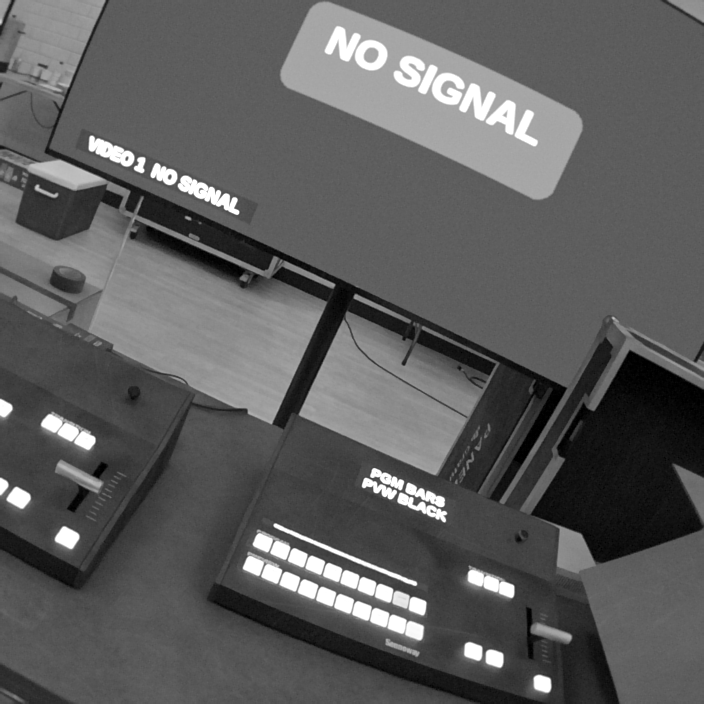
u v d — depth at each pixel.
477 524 1.023
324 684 0.712
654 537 1.402
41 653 0.575
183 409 0.947
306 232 1.424
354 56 1.321
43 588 0.657
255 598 0.757
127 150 1.430
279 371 3.666
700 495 1.063
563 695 0.786
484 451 1.770
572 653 0.951
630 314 1.370
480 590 0.915
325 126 1.364
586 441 1.355
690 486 1.081
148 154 1.427
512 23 1.259
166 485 0.945
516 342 1.419
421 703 0.740
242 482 1.043
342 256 1.426
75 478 0.709
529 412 1.570
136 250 4.518
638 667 0.735
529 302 1.395
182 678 0.635
